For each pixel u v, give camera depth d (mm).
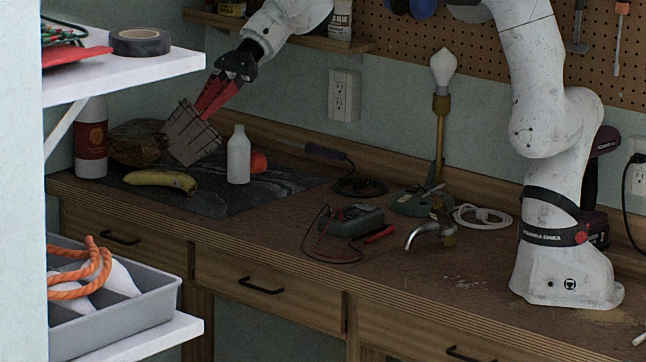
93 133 3840
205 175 3929
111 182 3858
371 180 3921
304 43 3864
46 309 1764
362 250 3481
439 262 3427
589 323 3140
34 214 1721
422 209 3687
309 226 3614
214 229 3577
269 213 3688
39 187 1719
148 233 3746
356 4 3874
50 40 1783
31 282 1738
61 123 1885
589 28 3494
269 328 4317
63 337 1849
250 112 4194
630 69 3453
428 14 3691
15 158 1685
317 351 4226
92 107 3821
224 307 4407
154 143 3892
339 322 3436
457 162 3816
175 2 4125
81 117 3828
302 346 4256
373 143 3962
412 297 3260
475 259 3450
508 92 3685
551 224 3207
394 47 3831
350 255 3450
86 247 2031
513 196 3718
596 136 3447
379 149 3934
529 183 3217
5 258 1703
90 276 1985
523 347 3115
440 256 3461
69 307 1925
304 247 3488
